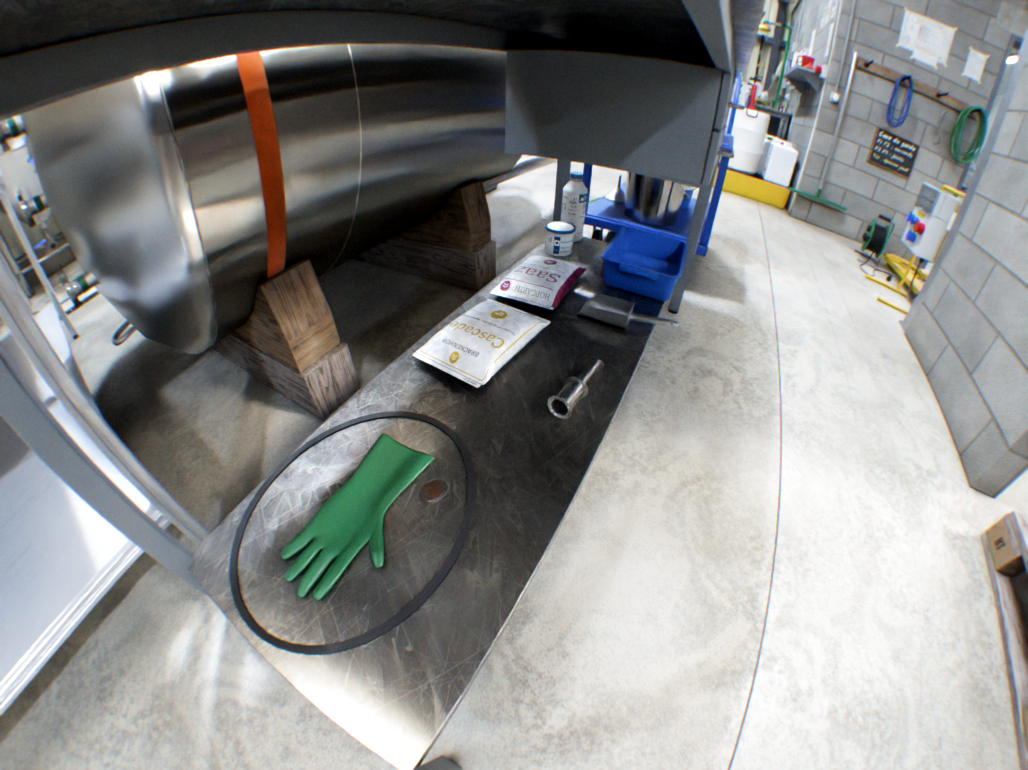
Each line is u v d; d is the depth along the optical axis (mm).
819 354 1269
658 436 965
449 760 434
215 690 468
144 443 860
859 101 1909
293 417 973
